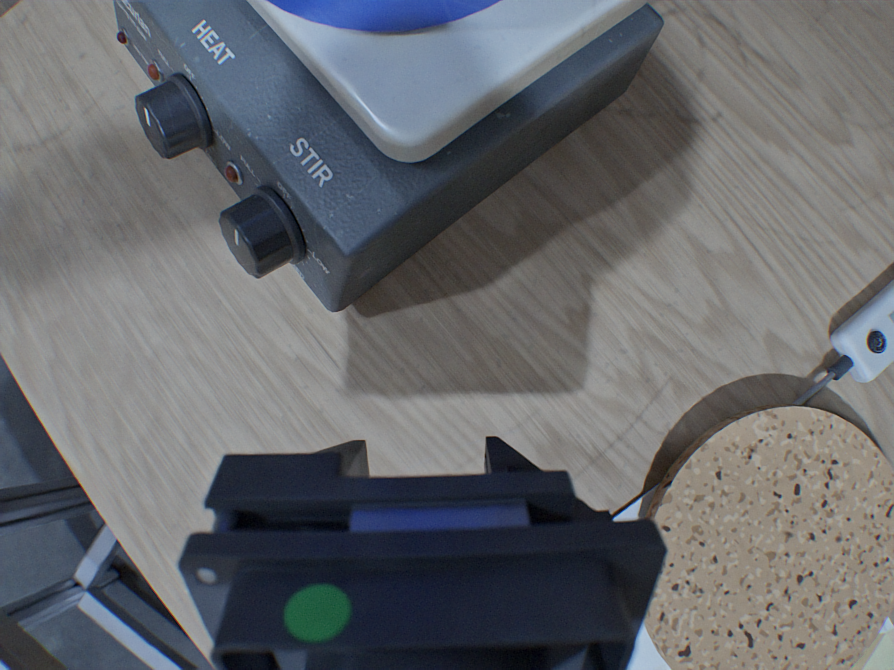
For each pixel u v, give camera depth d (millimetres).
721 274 279
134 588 1054
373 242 210
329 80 188
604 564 116
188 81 230
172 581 253
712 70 295
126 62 290
